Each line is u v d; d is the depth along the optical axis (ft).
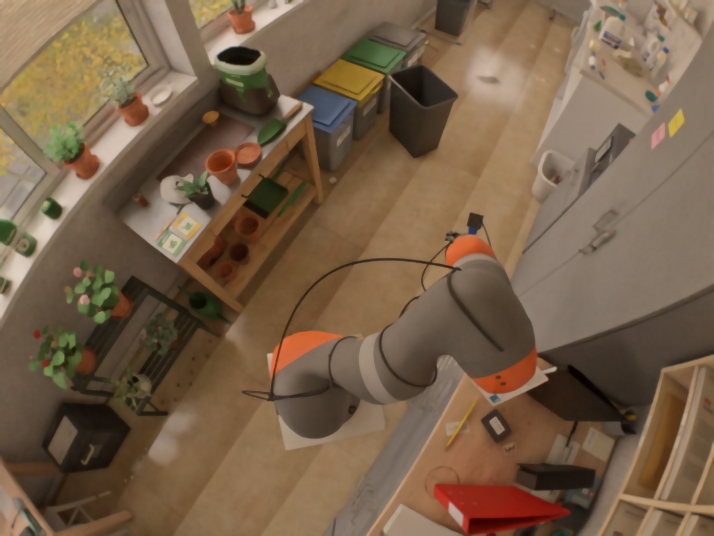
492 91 8.457
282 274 6.607
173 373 5.932
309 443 3.354
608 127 5.346
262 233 6.170
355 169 7.468
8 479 2.900
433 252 6.701
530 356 1.501
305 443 3.355
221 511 5.014
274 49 5.247
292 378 2.215
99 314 3.543
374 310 6.310
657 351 1.948
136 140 3.897
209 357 6.043
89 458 4.519
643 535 1.166
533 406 3.008
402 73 6.503
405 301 6.356
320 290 6.473
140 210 4.176
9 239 2.864
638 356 2.165
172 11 3.206
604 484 2.584
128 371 4.508
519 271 5.900
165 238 3.992
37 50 2.203
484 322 1.468
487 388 1.601
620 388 2.764
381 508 2.870
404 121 6.941
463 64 8.905
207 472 5.274
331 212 7.077
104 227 4.169
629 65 4.713
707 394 1.407
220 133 4.598
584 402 2.309
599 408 2.201
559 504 2.540
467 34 8.868
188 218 4.084
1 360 3.147
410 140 7.193
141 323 5.921
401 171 7.426
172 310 6.384
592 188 3.937
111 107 3.878
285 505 5.077
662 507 1.161
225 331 6.219
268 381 5.878
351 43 7.196
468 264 2.139
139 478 5.174
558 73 8.935
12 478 2.955
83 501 4.515
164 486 5.144
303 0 4.954
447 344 1.592
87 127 3.699
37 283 3.439
